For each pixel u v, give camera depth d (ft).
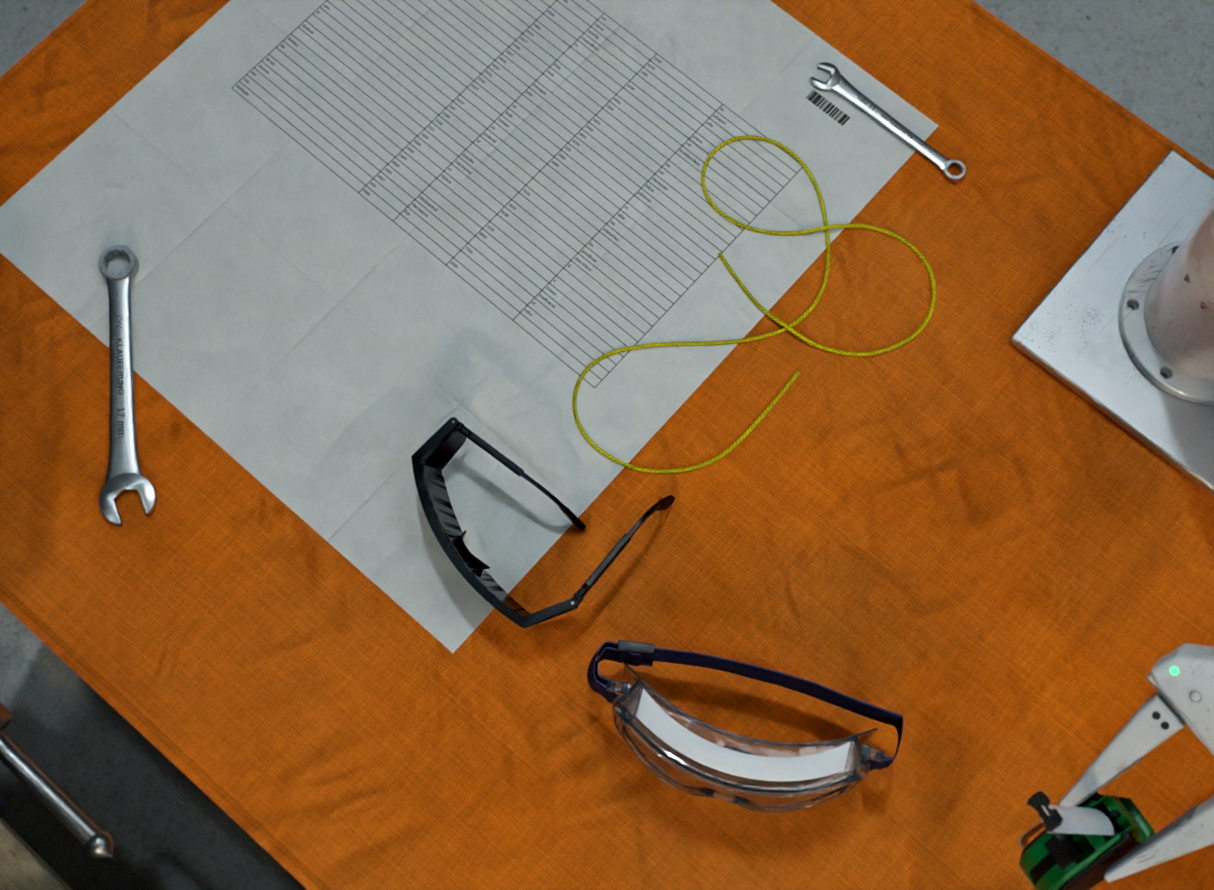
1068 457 3.949
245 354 4.022
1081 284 4.051
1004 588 3.848
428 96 4.248
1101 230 4.138
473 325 4.049
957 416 3.981
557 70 4.274
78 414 3.973
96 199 4.151
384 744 3.729
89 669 3.780
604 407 3.983
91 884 6.145
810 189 4.170
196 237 4.120
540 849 3.658
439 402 3.986
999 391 4.002
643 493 3.917
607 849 3.658
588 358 4.023
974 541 3.883
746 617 3.823
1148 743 3.060
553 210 4.148
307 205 4.149
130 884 6.145
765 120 4.231
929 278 4.095
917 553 3.873
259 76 4.264
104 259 4.064
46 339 4.033
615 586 3.845
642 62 4.282
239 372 4.008
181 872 6.159
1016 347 4.030
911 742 3.735
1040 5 7.346
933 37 4.310
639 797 3.694
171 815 6.224
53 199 4.151
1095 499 3.917
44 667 6.398
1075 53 7.270
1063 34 7.300
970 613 3.829
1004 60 4.289
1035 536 3.888
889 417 3.979
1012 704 3.763
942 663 3.792
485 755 3.722
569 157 4.195
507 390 3.996
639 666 3.786
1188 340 3.819
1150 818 3.685
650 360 4.022
